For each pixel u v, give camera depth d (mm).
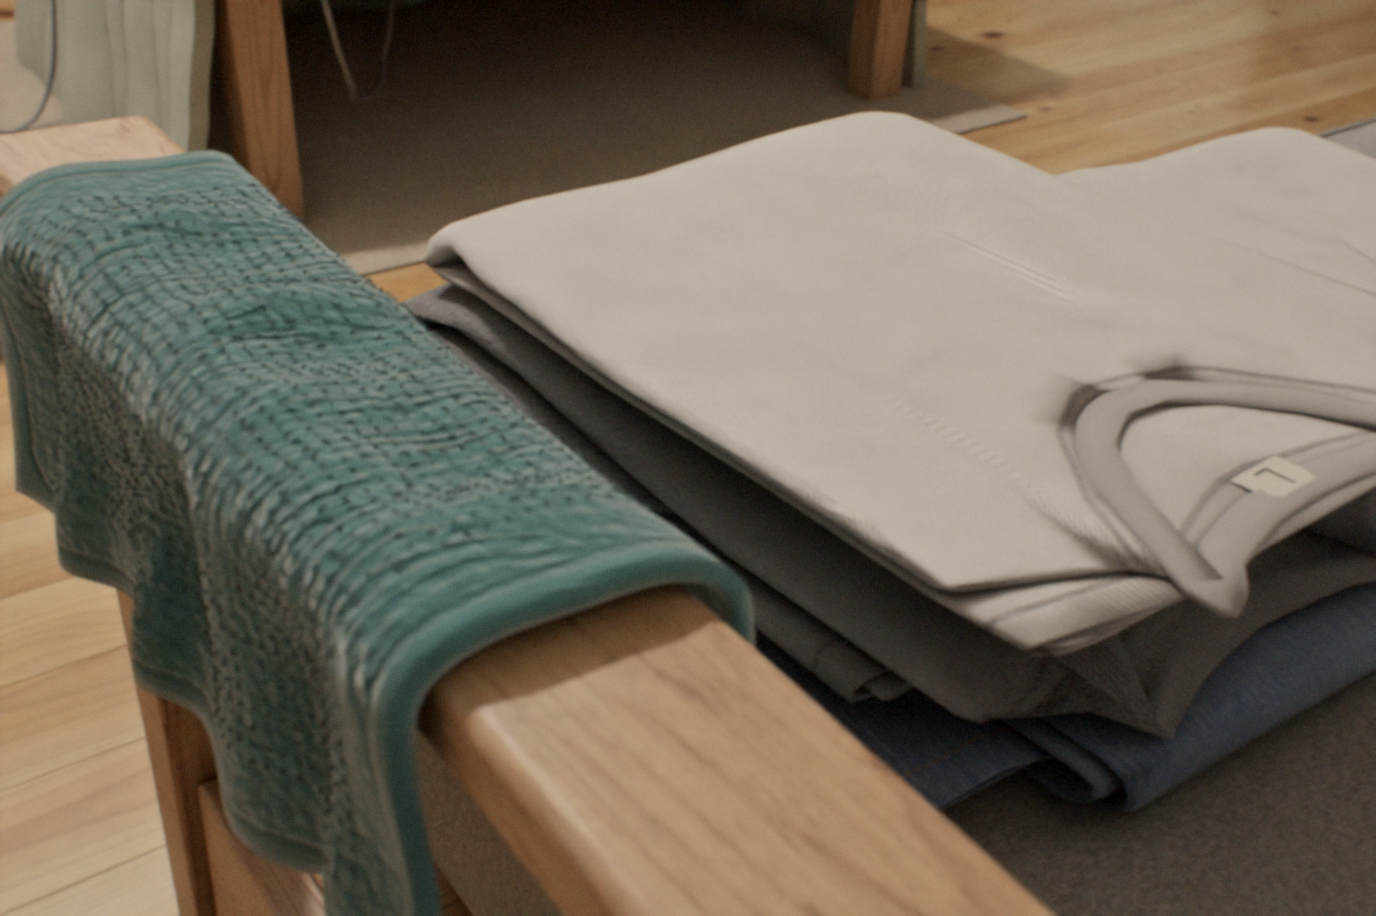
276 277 493
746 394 542
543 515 366
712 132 2203
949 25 2697
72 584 1265
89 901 991
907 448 519
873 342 586
